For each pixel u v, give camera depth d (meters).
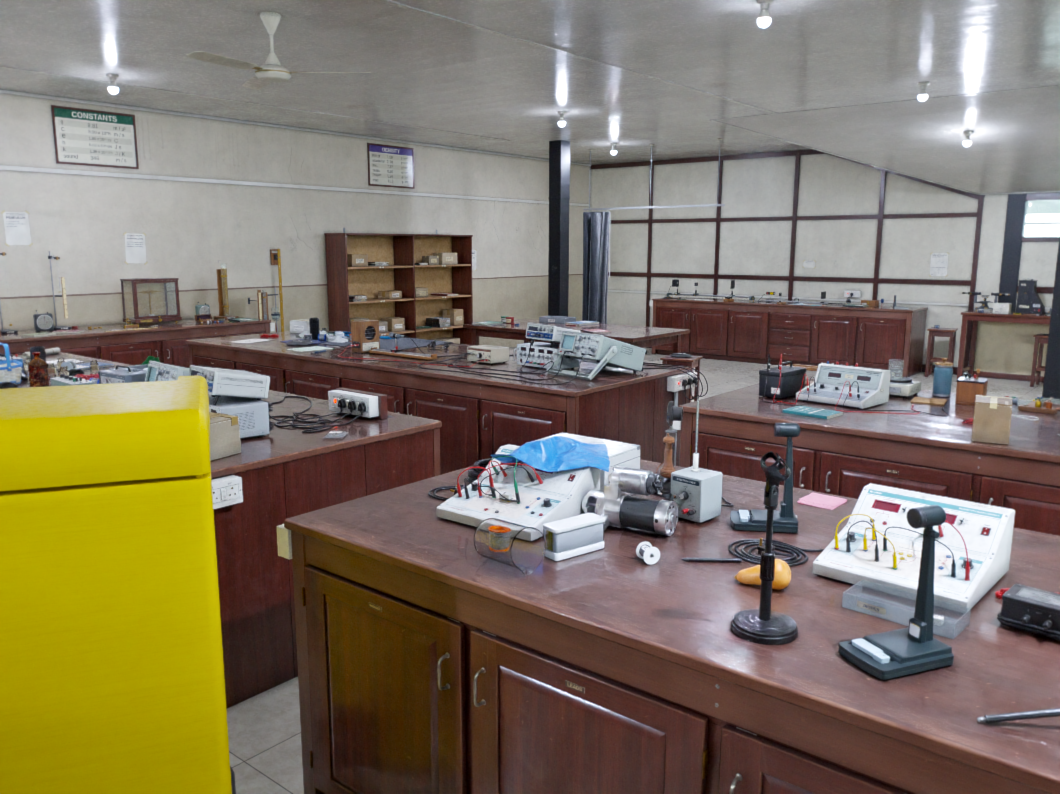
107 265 8.445
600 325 9.330
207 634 1.839
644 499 2.300
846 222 11.871
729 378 10.877
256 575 3.131
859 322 11.231
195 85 7.349
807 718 1.497
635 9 4.973
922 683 1.510
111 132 8.325
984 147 9.045
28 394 2.021
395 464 3.603
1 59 6.332
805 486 3.797
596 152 12.548
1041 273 10.477
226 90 7.583
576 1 4.812
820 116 8.772
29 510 1.686
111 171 8.373
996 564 1.924
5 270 7.752
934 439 3.428
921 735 1.358
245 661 3.136
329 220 10.430
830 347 11.517
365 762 2.328
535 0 4.794
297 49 5.997
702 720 1.621
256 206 9.641
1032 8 4.941
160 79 7.086
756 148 12.009
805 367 4.758
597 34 5.561
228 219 9.394
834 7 4.926
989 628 1.728
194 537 1.801
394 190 11.168
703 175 13.132
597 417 4.736
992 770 1.294
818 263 12.194
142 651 1.798
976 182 10.289
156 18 5.184
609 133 10.435
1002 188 10.391
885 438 3.543
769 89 7.499
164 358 8.170
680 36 5.611
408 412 5.394
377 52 6.087
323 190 10.313
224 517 3.002
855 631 1.714
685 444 4.168
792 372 4.357
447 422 5.182
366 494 3.499
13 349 7.158
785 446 3.838
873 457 3.604
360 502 2.572
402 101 8.147
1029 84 7.252
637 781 1.737
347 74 6.869
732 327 12.383
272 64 5.094
